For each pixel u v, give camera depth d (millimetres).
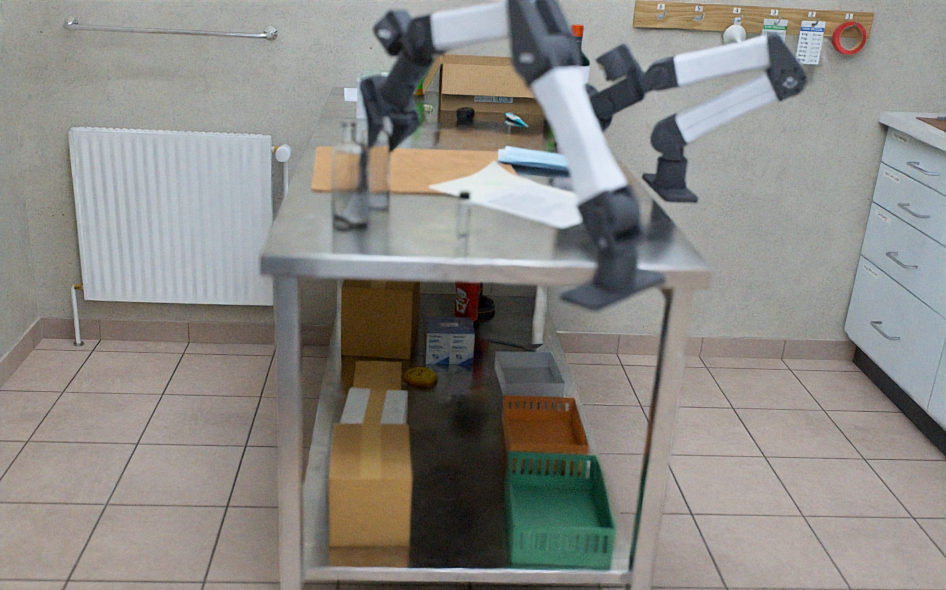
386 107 1723
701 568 2327
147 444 2721
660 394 1718
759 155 3214
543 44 1433
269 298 3245
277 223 1712
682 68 1948
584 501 2130
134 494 2488
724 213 3285
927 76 3143
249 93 3056
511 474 2163
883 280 3178
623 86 1997
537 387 2555
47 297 3277
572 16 3016
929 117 3101
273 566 2248
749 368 3407
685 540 2430
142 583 2168
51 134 3073
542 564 1919
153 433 2776
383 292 2688
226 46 2998
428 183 2003
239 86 3046
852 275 3395
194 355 3264
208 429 2813
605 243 1429
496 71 2729
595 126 1459
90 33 2964
